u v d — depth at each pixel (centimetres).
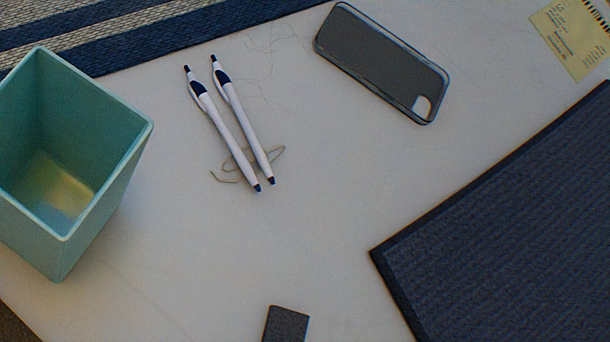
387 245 47.8
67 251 34.6
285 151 52.7
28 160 50.5
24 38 56.5
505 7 61.0
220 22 57.8
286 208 50.3
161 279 47.6
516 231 48.4
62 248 32.7
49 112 43.0
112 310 46.5
